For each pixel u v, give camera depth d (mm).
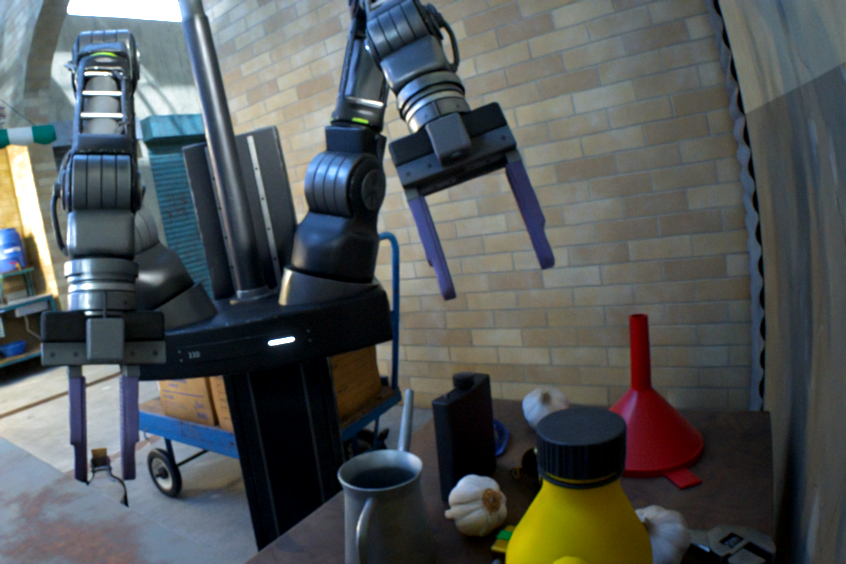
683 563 331
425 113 476
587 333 1967
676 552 316
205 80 965
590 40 1711
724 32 926
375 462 516
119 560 207
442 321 2515
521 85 1978
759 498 348
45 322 478
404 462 499
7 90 5937
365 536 416
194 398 2102
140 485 2579
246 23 3061
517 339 2225
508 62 1995
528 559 247
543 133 1955
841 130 175
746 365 1455
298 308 819
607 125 1745
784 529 380
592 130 1796
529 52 1915
